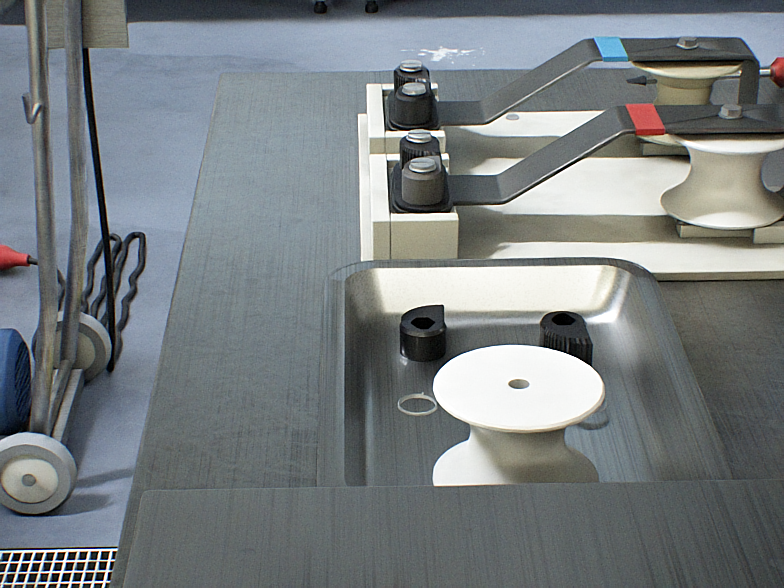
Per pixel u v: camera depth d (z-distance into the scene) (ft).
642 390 2.547
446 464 2.338
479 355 2.338
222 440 2.459
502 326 2.778
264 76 3.999
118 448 7.969
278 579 1.751
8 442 7.279
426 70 3.501
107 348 8.443
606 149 3.490
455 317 2.787
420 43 13.832
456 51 13.630
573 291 2.789
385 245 2.957
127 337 9.019
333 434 2.283
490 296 2.787
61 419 7.871
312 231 3.156
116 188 10.960
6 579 7.047
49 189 6.918
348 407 2.391
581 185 3.309
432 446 2.429
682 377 2.426
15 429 7.792
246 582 1.747
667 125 2.996
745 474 2.369
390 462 2.389
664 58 3.366
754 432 2.475
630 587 1.736
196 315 2.834
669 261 2.980
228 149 3.553
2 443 7.289
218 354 2.705
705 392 2.585
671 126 2.992
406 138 3.131
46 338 7.212
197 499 1.892
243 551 1.798
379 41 13.887
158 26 14.303
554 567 1.769
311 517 1.857
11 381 7.654
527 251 3.022
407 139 3.115
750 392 2.585
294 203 3.281
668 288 2.924
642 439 2.442
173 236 10.247
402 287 2.780
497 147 3.503
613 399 2.553
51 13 7.598
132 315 9.261
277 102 3.827
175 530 1.835
